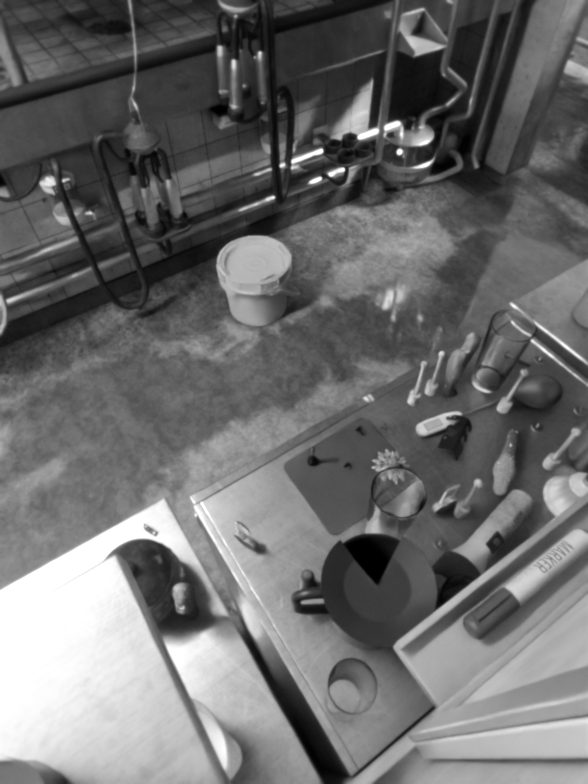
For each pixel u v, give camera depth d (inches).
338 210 107.48
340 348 85.50
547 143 121.96
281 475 32.89
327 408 78.54
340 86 88.81
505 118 107.62
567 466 33.07
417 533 30.59
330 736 24.79
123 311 90.94
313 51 76.85
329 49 78.09
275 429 76.44
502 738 8.10
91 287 88.63
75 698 10.10
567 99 134.36
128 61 63.96
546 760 7.54
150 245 86.80
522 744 7.52
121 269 89.52
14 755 9.57
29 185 71.60
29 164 69.75
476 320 88.91
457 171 115.47
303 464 33.22
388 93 86.78
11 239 75.34
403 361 83.77
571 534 17.04
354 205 108.44
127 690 10.17
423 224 104.50
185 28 79.66
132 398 79.96
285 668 28.21
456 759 11.91
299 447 34.06
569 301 41.71
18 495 70.64
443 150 111.85
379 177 114.37
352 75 88.64
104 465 73.21
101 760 9.52
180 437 75.79
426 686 14.98
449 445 33.08
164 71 67.11
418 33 84.51
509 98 104.81
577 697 5.60
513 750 7.94
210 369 83.16
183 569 29.48
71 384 81.65
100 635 10.76
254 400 79.53
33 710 9.99
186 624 27.77
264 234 102.01
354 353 84.85
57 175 64.76
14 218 73.53
